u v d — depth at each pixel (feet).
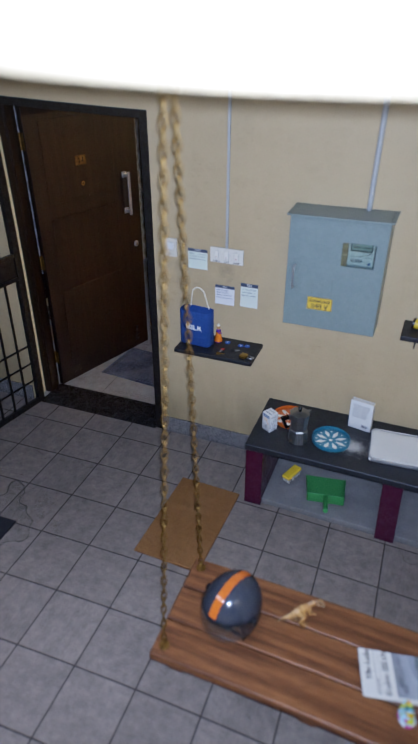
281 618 7.803
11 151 12.390
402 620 9.818
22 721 8.537
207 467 12.816
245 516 11.620
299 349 11.672
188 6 1.812
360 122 9.439
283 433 11.424
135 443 13.509
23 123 12.408
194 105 10.216
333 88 1.772
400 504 11.779
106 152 14.211
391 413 11.622
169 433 13.820
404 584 10.385
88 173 13.993
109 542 11.082
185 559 10.684
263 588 8.541
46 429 13.963
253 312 11.649
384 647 7.855
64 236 14.014
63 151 13.304
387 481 10.392
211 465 12.872
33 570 10.589
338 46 1.721
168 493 12.146
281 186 10.310
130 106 10.626
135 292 16.476
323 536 11.224
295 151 9.967
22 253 13.521
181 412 13.541
